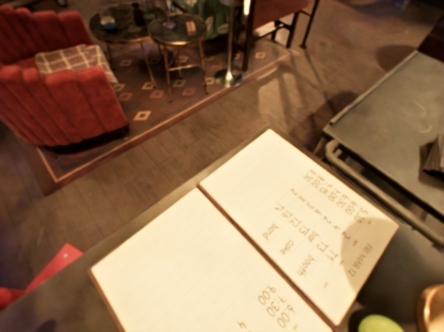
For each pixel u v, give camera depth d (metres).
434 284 0.355
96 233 1.277
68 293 0.331
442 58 0.940
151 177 1.490
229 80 2.047
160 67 2.154
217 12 1.928
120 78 2.039
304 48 2.434
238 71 2.161
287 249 0.358
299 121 1.826
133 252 0.351
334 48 2.462
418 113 0.692
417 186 0.547
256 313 0.312
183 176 1.503
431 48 0.950
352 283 0.334
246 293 0.325
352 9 3.024
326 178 0.434
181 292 0.323
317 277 0.337
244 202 0.400
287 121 1.821
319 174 0.438
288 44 2.377
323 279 0.336
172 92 1.960
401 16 2.960
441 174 0.544
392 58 2.393
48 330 0.306
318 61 2.312
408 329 0.321
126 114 1.795
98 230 1.287
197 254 0.352
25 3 2.785
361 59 2.361
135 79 2.040
